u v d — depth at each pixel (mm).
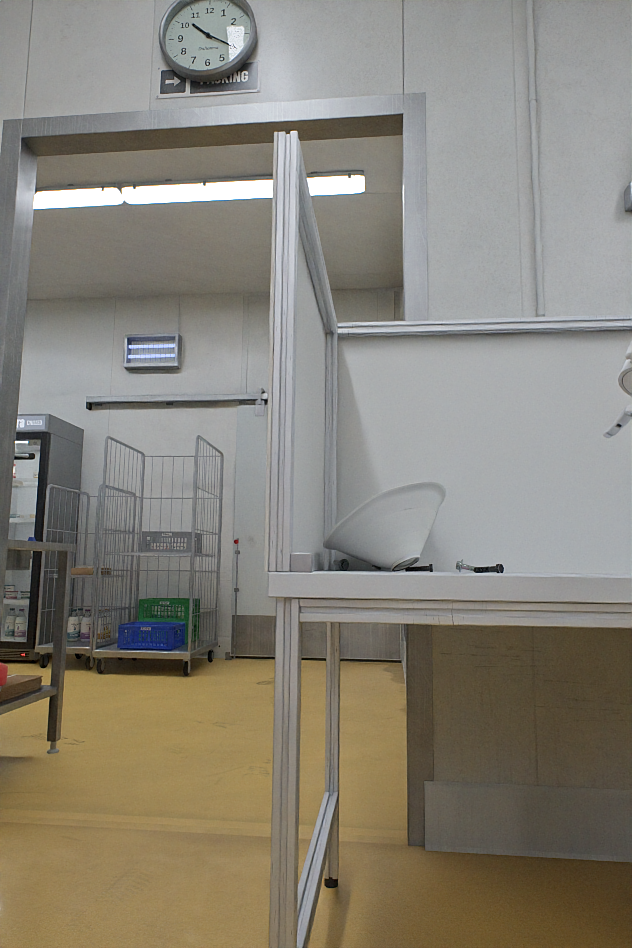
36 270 5549
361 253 5180
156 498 5523
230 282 5737
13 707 2381
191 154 3962
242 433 5680
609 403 1698
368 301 5813
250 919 1422
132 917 1425
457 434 1728
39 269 5529
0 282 2191
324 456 1722
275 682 895
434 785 1817
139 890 1544
